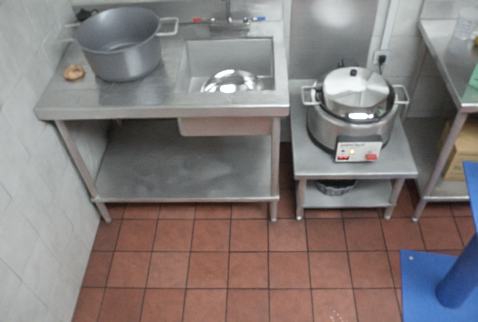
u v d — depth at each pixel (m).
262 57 2.049
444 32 1.943
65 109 1.656
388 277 2.067
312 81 2.353
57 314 1.837
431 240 2.196
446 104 2.457
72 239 2.007
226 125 1.826
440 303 1.954
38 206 1.701
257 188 2.165
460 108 1.617
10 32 1.508
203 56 2.050
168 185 2.198
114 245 2.243
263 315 1.964
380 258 2.138
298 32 2.119
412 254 2.133
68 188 1.975
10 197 1.506
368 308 1.968
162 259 2.179
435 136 2.369
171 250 2.212
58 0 1.876
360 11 2.026
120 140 2.433
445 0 1.953
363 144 1.870
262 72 2.115
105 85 1.757
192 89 2.084
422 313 1.926
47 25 1.779
